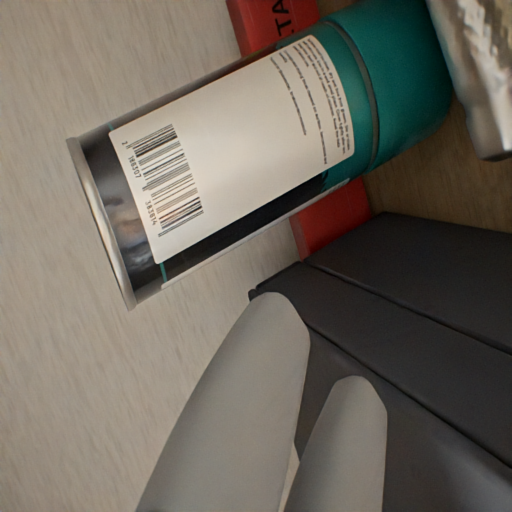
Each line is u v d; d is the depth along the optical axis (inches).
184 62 15.78
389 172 13.64
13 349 15.15
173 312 16.51
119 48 15.16
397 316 9.38
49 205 15.03
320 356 9.77
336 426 3.07
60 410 15.75
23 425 15.46
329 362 9.43
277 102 9.25
